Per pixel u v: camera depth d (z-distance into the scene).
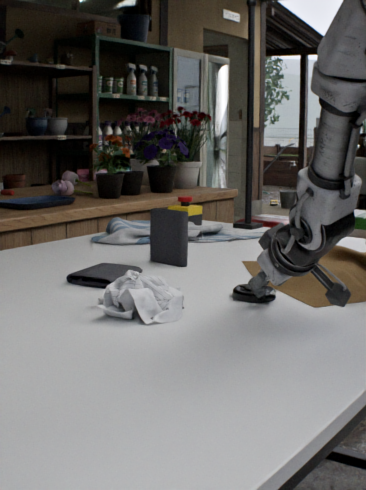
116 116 5.086
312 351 0.731
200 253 1.324
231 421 0.550
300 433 0.524
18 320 0.840
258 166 7.057
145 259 1.257
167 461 0.479
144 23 4.699
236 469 0.466
